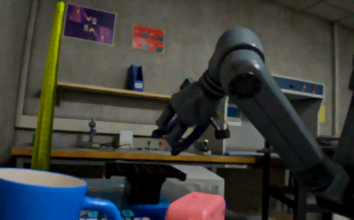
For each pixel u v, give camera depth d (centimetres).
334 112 363.8
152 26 280.1
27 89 234.7
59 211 22.8
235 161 222.0
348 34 390.7
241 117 301.5
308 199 176.1
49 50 37.3
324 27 371.8
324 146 163.1
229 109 296.5
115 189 77.5
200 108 52.8
